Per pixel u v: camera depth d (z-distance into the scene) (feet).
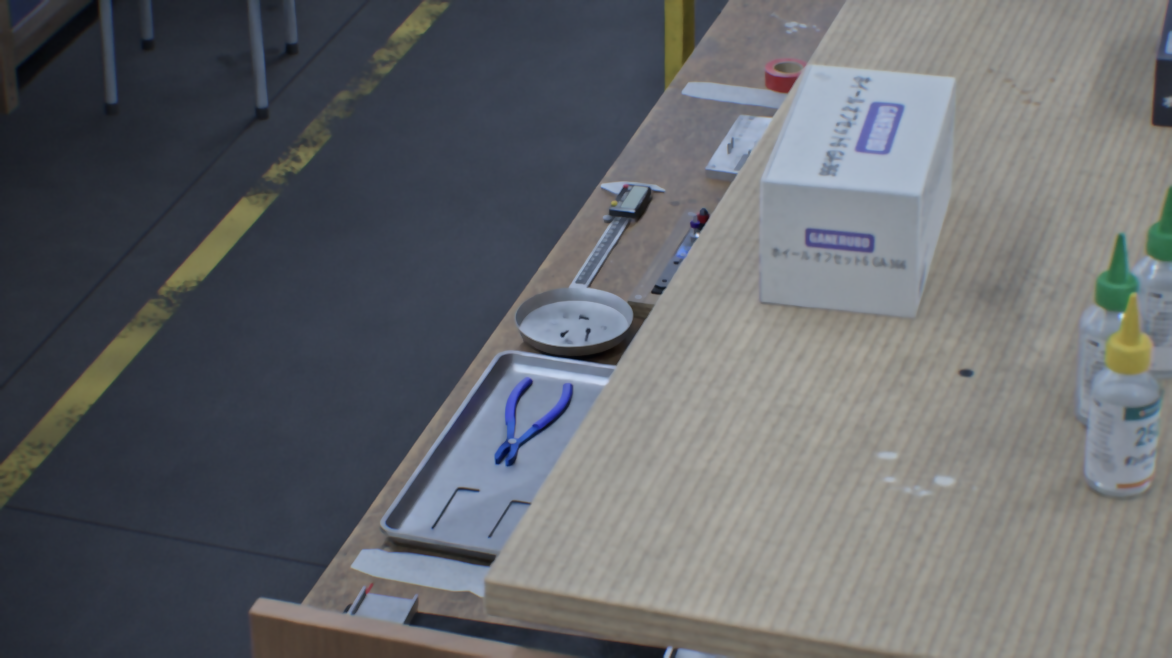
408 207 15.501
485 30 17.352
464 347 14.283
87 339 14.395
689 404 4.563
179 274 14.927
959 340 4.715
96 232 15.321
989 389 4.588
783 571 4.182
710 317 4.787
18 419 13.778
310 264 14.998
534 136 16.176
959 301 4.820
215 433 13.656
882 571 4.178
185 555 12.819
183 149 16.110
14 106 16.562
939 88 4.991
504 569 4.196
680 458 4.435
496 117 16.379
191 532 12.969
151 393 13.961
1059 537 4.242
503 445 8.723
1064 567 4.178
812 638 4.053
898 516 4.295
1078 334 4.726
